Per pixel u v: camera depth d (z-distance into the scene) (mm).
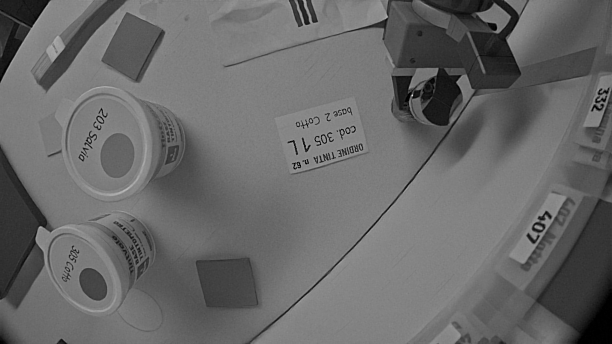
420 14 285
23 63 426
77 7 430
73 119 293
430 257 257
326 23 427
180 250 412
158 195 416
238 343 404
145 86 424
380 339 216
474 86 224
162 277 409
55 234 284
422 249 278
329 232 414
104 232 320
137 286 408
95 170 290
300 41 425
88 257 285
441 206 308
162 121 346
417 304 219
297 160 417
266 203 416
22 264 398
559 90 235
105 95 294
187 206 415
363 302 287
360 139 419
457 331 116
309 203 416
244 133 421
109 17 429
